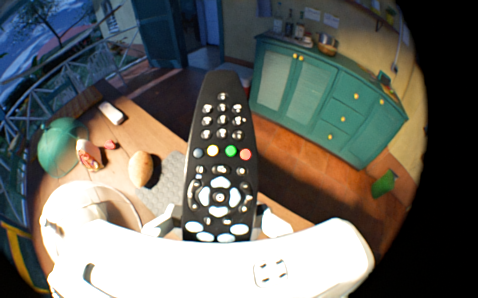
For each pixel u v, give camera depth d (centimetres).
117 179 40.8
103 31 451.1
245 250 5.5
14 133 120.3
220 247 6.1
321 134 98.0
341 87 65.3
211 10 274.1
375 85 40.1
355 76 51.4
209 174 10.7
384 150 46.5
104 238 6.1
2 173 108.3
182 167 41.7
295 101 105.0
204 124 12.3
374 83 41.6
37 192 34.4
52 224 14.8
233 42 157.7
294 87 98.0
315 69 76.6
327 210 66.8
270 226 8.1
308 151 109.9
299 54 79.3
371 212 36.9
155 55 261.7
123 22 302.7
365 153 61.9
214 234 8.8
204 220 9.4
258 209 9.8
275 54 94.1
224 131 11.7
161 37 224.8
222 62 188.9
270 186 97.1
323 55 68.1
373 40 36.5
